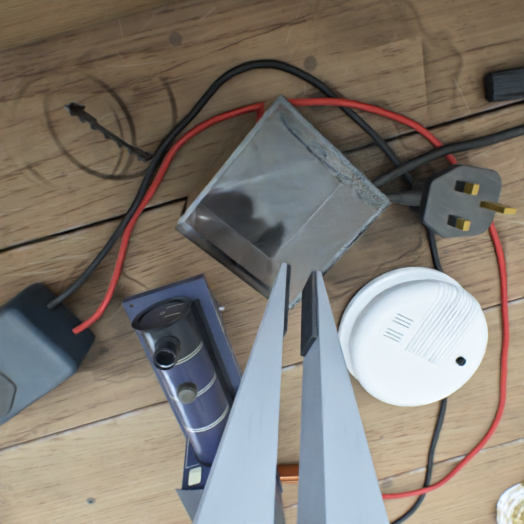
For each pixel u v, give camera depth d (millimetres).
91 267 256
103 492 339
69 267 268
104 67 231
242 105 245
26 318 233
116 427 317
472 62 251
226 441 97
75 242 263
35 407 303
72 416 309
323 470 98
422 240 289
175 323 215
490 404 351
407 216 281
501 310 318
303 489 109
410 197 254
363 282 296
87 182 251
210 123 242
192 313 242
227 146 253
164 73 235
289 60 240
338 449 102
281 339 125
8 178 246
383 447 355
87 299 278
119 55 229
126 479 336
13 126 236
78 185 251
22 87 230
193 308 245
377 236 284
